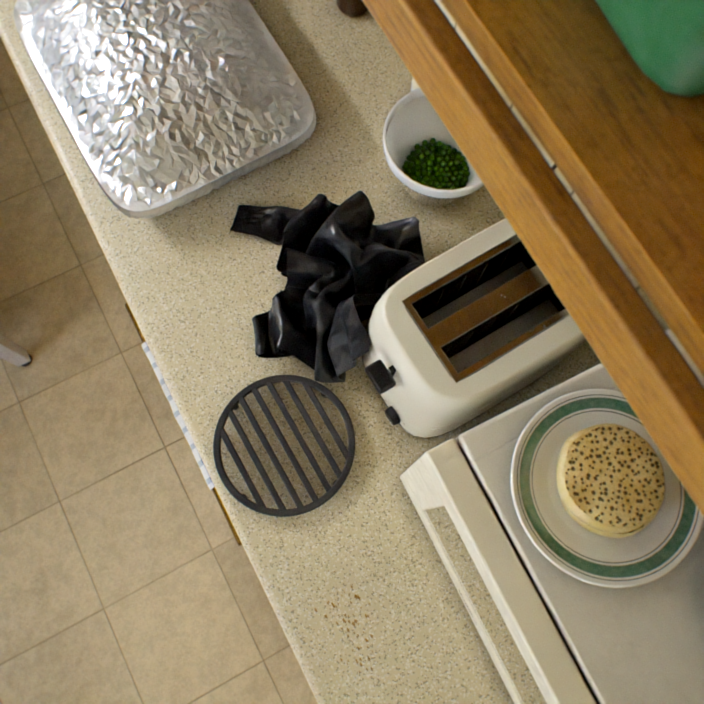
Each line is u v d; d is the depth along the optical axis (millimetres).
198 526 1649
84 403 1729
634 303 295
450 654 741
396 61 960
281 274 840
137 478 1679
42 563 1617
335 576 761
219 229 880
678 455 300
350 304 712
